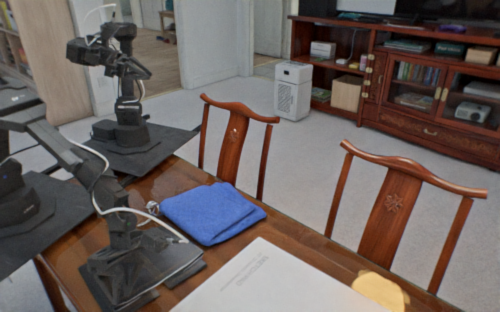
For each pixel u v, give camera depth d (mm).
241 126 1292
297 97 2894
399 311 759
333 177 2249
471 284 1498
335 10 2855
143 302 771
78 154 727
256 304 750
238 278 813
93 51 981
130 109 1340
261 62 4797
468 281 1512
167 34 6710
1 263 846
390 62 2536
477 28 2314
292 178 2243
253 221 996
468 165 2363
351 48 3054
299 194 2089
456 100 2628
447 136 2389
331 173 2291
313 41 3289
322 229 1815
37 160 2472
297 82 2839
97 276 688
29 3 2550
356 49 3026
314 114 3168
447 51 2386
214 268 871
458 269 1571
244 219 993
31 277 1551
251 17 3923
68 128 2946
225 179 1352
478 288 1480
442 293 1459
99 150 1351
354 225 1840
